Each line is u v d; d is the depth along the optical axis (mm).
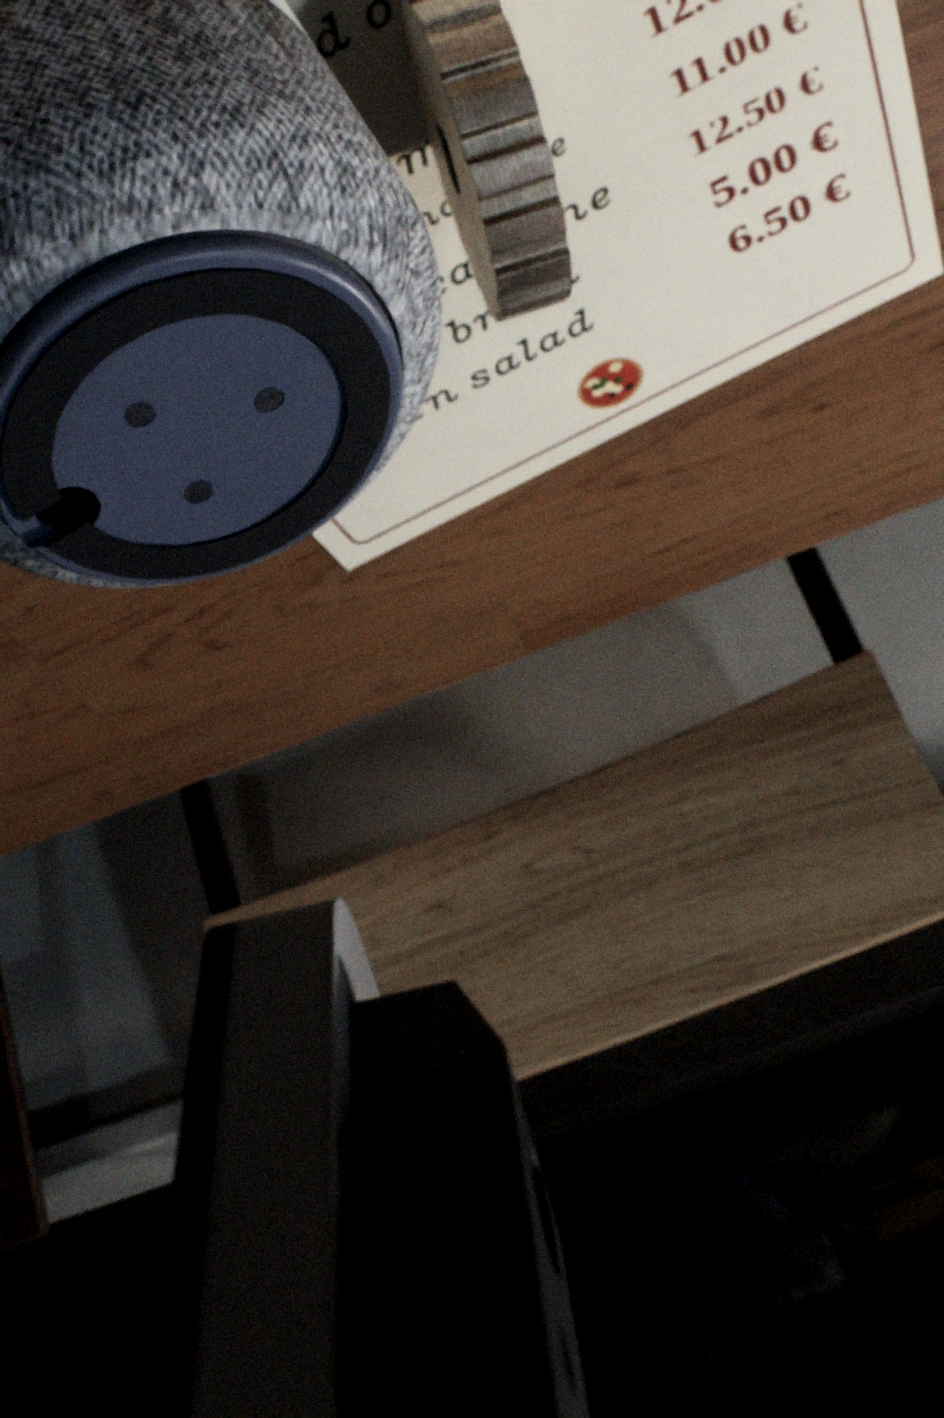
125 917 1021
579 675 1013
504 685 1026
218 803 1046
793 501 495
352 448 231
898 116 358
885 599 974
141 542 230
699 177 359
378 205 208
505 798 983
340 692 521
